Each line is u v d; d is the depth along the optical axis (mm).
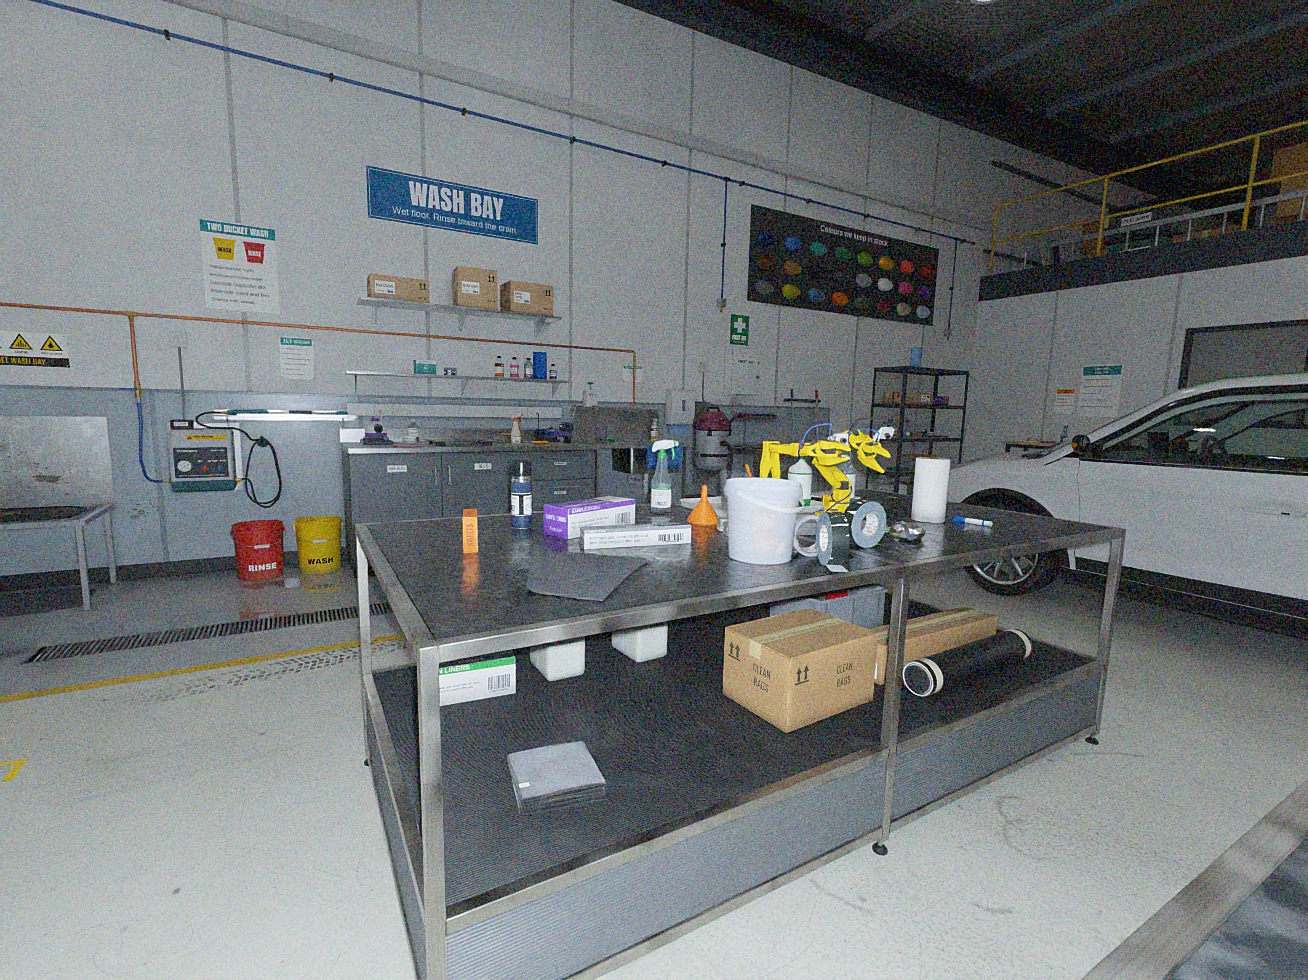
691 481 6239
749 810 1406
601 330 5528
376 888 1534
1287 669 3025
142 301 3907
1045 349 7535
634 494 5923
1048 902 1540
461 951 1094
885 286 7200
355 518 4095
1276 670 3009
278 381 4334
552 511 1837
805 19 5787
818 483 6931
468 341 4955
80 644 3008
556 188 5153
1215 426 4397
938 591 4215
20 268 3611
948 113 7255
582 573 1405
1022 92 7728
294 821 1770
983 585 4225
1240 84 7549
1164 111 8290
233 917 1439
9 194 3549
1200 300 6237
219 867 1591
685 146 5687
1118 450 4708
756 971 1332
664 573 1457
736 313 6255
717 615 2664
